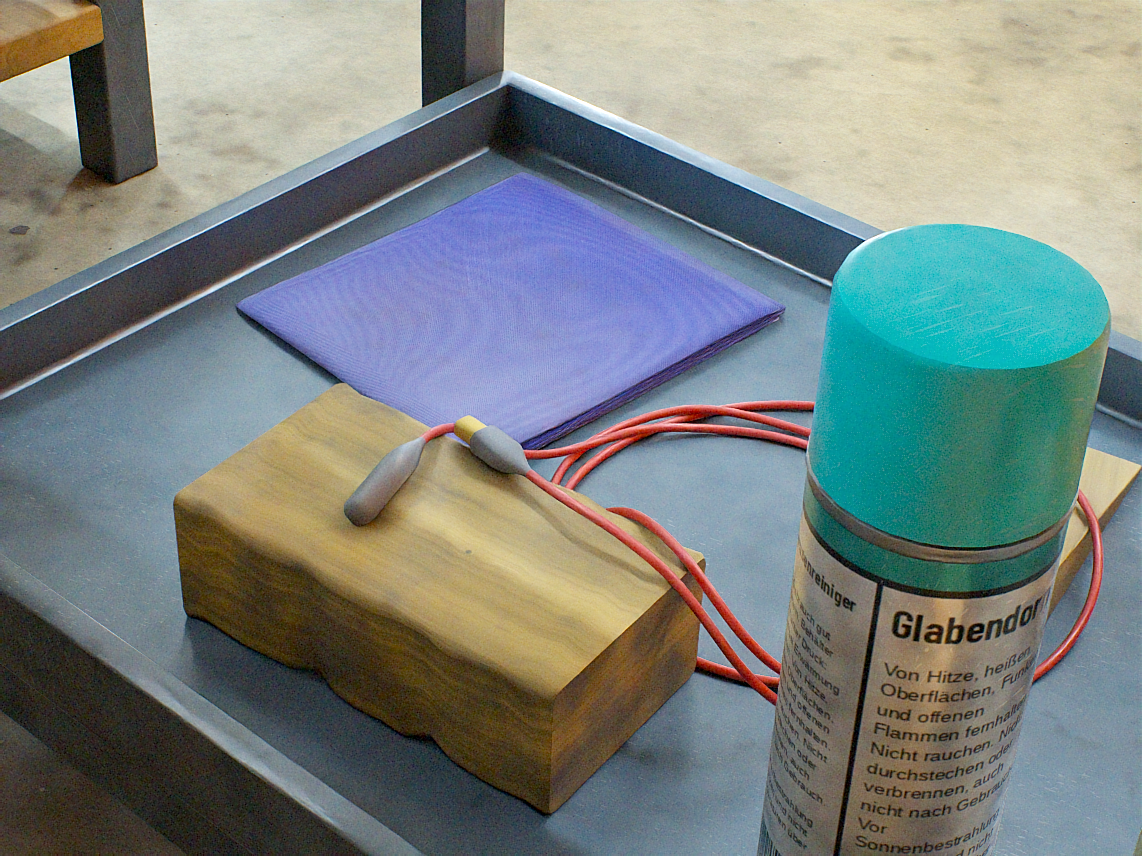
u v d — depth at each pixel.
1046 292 0.478
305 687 0.710
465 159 1.009
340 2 1.496
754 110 1.385
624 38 1.465
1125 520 0.801
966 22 1.507
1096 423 0.852
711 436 0.835
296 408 0.840
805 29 1.488
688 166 0.957
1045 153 1.351
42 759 0.885
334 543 0.688
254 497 0.705
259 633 0.711
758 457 0.825
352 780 0.676
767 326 0.901
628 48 1.453
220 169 1.296
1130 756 0.698
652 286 0.909
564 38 1.462
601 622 0.660
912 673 0.506
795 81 1.421
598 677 0.655
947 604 0.492
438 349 0.868
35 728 0.738
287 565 0.684
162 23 1.459
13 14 1.189
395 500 0.707
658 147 0.965
